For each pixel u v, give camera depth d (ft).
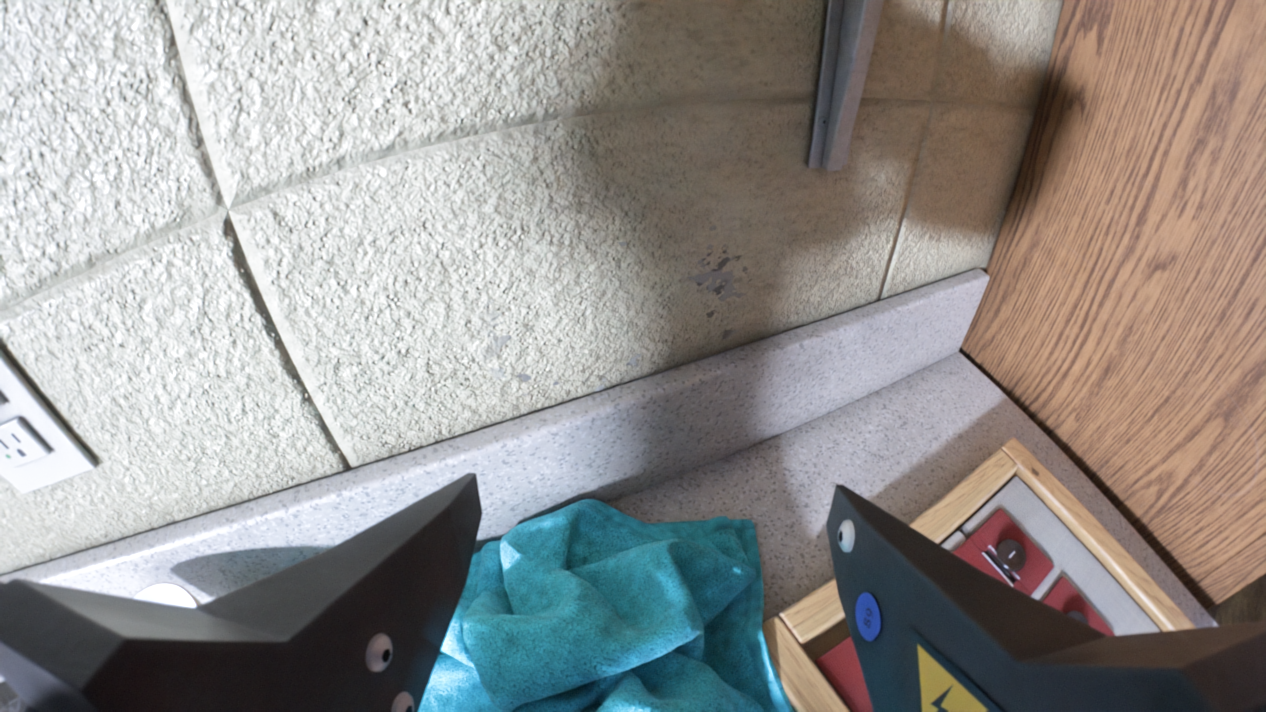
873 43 0.756
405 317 0.795
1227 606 2.728
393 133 0.612
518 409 1.030
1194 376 0.902
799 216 1.032
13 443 0.478
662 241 0.929
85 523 0.657
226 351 0.664
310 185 0.596
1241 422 0.781
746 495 1.279
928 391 1.542
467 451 0.961
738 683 0.895
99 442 0.603
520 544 1.071
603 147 0.767
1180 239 0.865
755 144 0.877
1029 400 1.492
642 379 1.109
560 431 1.022
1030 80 1.069
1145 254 0.977
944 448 1.370
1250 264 0.699
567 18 0.613
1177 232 0.868
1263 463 0.728
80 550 0.678
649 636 0.804
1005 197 1.350
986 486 1.149
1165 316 0.959
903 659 0.216
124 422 0.616
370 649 0.195
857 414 1.474
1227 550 0.827
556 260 0.860
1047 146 1.168
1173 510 0.998
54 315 0.461
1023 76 1.048
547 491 1.125
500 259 0.812
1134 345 1.073
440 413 0.948
